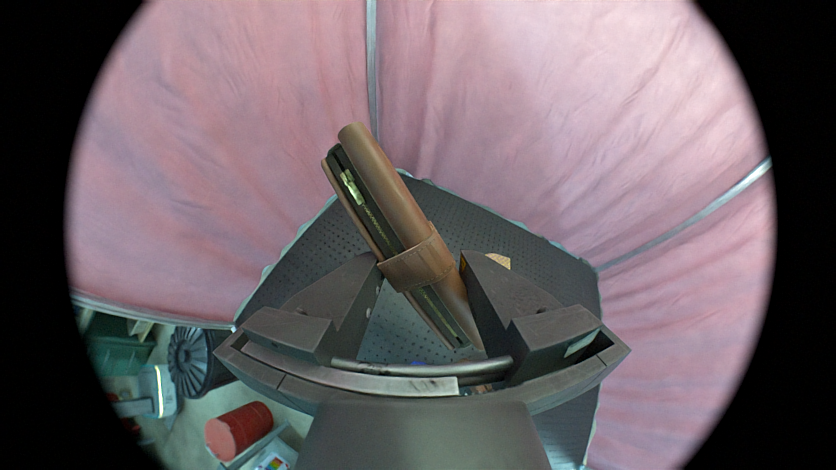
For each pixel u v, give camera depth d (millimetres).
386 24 283
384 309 417
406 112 526
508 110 365
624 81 143
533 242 630
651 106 130
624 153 248
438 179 709
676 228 209
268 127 253
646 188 259
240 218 278
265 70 174
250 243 315
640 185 269
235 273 287
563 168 403
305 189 459
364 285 75
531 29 184
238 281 299
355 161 79
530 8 147
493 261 94
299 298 58
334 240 513
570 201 459
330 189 592
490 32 229
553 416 240
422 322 411
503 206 655
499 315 51
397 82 433
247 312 318
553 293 499
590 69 180
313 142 410
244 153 237
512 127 397
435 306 102
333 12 189
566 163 386
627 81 138
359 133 76
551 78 247
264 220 351
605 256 523
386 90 472
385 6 237
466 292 92
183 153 112
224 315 261
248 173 264
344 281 74
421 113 495
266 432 381
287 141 322
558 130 337
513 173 526
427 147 603
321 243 499
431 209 650
